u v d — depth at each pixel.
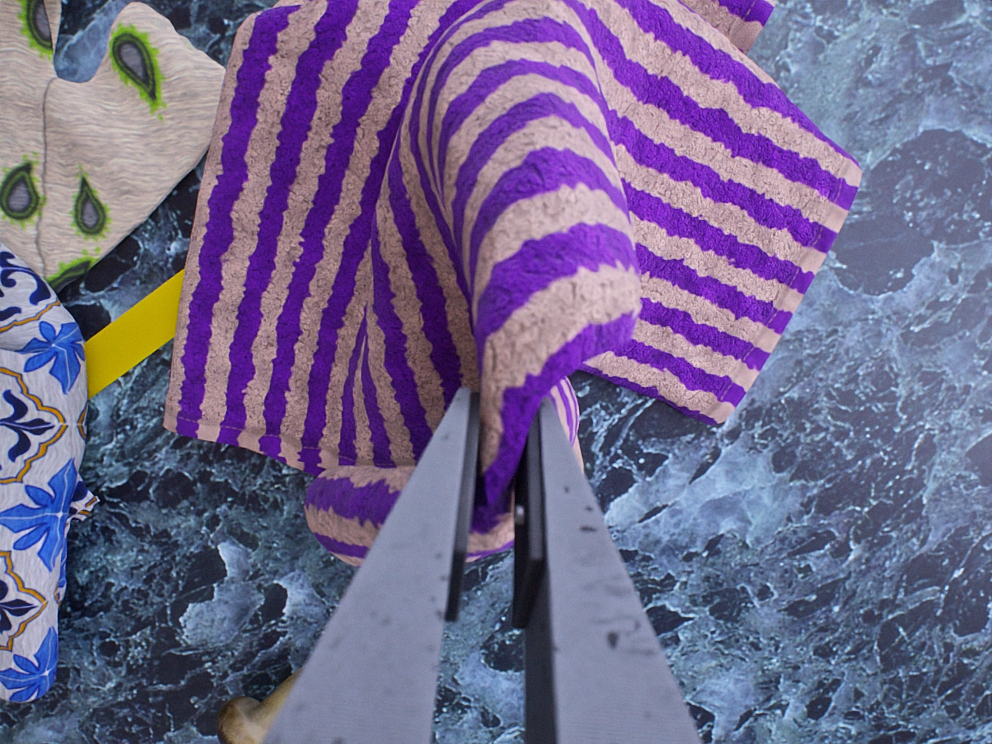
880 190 0.234
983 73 0.228
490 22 0.140
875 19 0.227
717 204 0.214
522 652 0.261
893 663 0.258
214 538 0.258
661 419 0.247
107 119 0.228
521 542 0.079
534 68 0.127
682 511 0.252
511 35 0.135
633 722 0.053
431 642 0.057
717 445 0.248
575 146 0.109
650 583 0.256
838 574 0.254
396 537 0.067
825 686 0.260
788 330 0.242
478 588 0.258
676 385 0.238
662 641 0.259
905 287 0.239
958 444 0.246
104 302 0.247
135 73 0.225
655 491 0.251
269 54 0.188
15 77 0.229
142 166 0.232
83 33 0.234
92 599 0.263
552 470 0.079
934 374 0.242
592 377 0.246
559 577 0.065
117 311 0.247
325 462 0.244
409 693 0.052
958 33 0.227
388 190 0.179
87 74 0.236
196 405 0.238
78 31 0.234
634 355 0.235
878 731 0.262
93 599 0.263
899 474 0.248
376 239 0.191
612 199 0.115
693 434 0.248
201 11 0.232
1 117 0.234
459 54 0.133
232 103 0.197
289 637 0.263
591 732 0.051
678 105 0.200
